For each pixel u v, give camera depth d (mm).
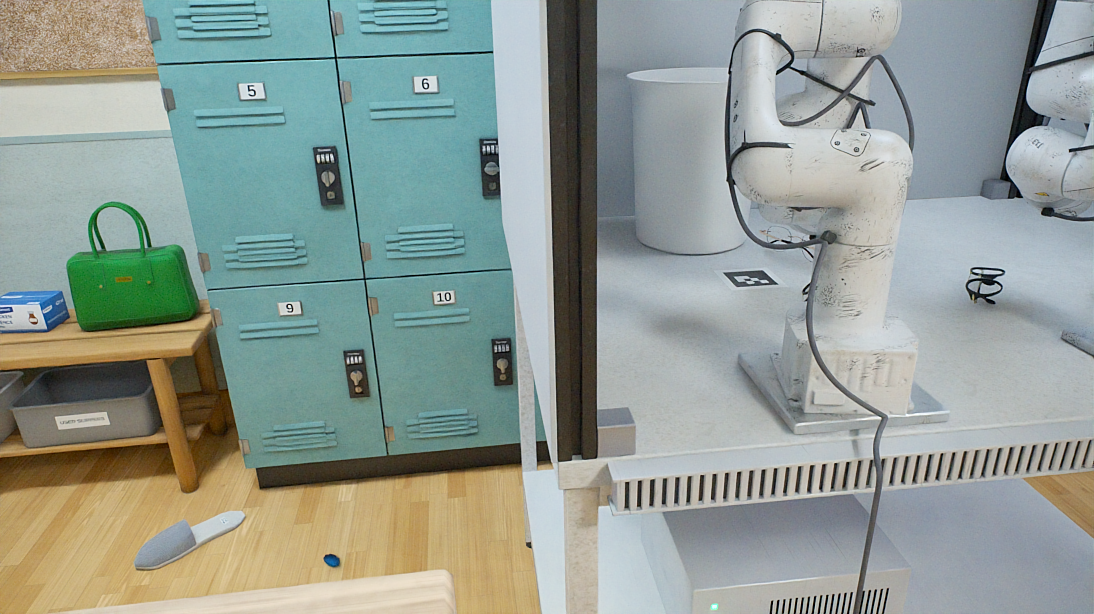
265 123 1647
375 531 1886
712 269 1235
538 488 1661
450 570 1749
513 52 874
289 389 1907
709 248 1296
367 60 1627
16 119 1992
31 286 2167
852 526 1245
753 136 744
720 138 1213
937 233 1384
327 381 1912
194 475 2048
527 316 943
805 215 975
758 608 1149
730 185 799
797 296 1115
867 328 777
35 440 1993
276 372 1884
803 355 777
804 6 802
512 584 1702
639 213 1346
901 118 1538
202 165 1667
